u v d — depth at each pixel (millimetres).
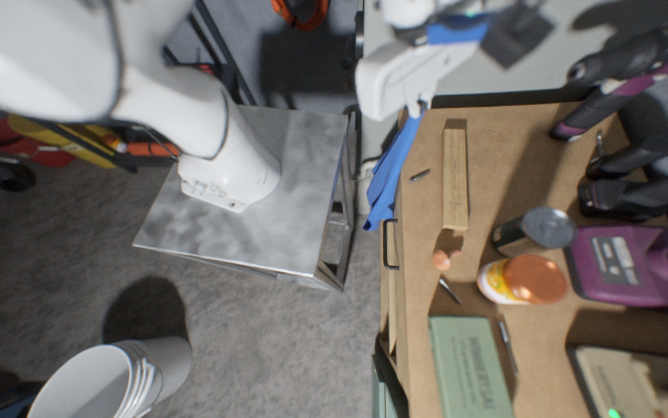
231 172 434
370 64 317
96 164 1718
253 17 1074
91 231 1588
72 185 1729
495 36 238
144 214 1603
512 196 508
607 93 447
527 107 584
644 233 404
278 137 580
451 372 379
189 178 492
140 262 1484
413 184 537
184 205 532
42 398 953
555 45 539
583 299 432
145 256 1495
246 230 498
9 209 1692
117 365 1169
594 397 368
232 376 1223
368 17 498
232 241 492
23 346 1373
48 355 1345
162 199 542
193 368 1253
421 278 463
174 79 277
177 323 1337
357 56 656
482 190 518
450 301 445
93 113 236
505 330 417
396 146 513
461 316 405
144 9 232
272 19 1074
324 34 1112
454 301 445
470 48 370
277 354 1239
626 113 561
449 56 357
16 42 183
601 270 407
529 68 585
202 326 1320
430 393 400
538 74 598
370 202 807
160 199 543
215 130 350
